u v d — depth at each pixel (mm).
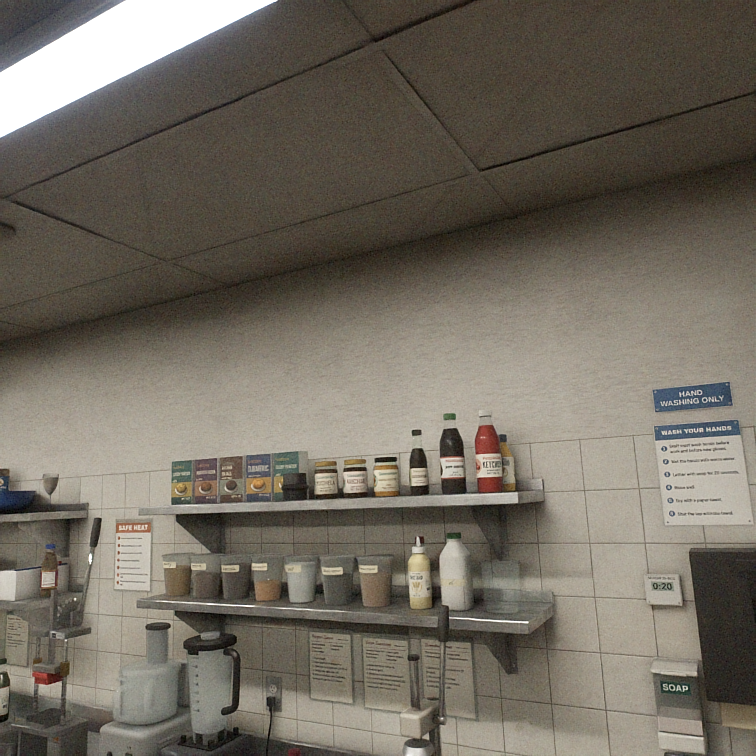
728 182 1799
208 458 2387
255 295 2589
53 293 2648
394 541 2147
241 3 1034
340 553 2241
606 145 1673
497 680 1923
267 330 2534
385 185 1837
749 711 1565
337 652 2189
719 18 1227
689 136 1647
